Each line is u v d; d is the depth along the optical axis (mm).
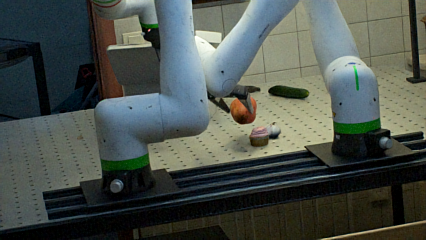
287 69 4575
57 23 6358
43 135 3931
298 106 3941
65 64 6416
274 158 3283
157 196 3015
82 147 3708
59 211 2990
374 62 4647
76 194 3187
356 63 3176
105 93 4434
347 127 3162
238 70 3126
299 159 3295
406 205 4816
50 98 6439
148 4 3483
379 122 3189
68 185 3290
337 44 3288
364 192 4761
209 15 4457
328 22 3281
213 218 4641
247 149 3463
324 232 4761
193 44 3065
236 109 3469
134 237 4533
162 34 3066
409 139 3356
